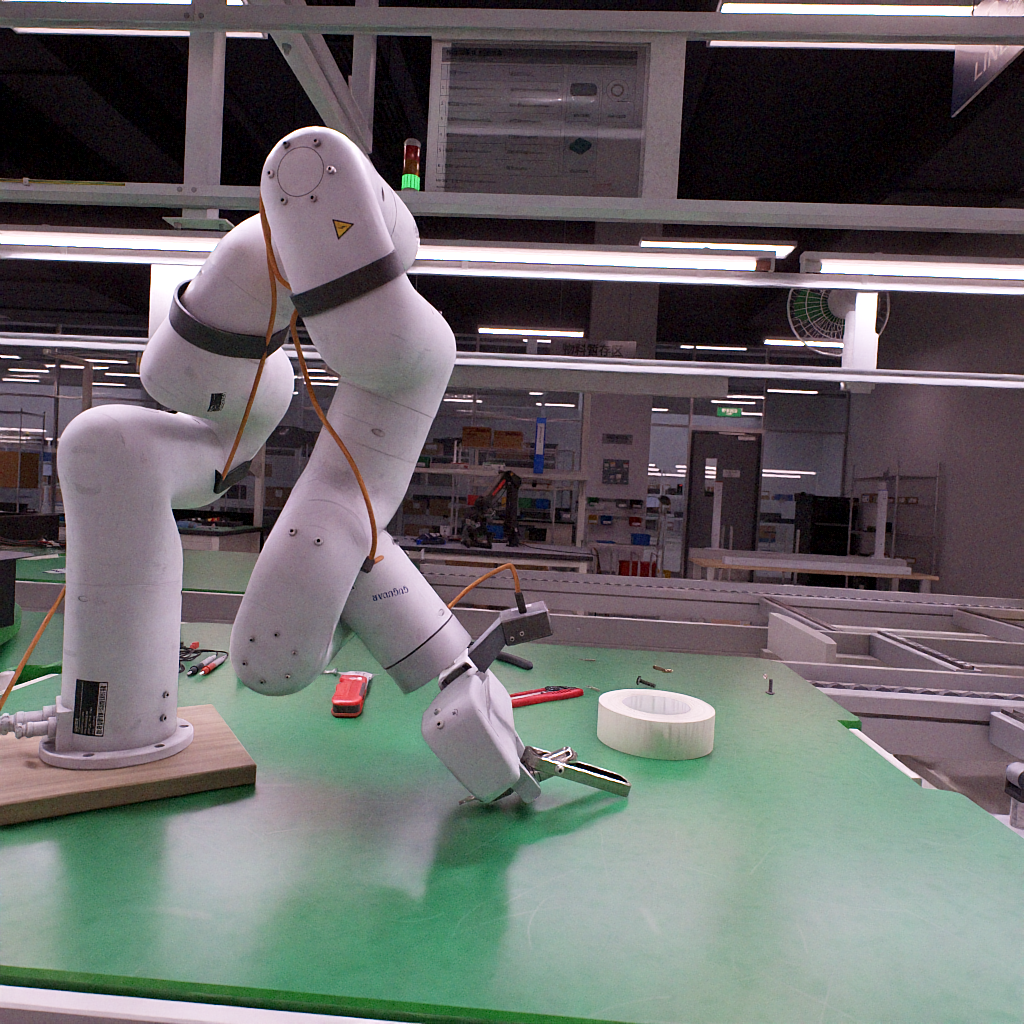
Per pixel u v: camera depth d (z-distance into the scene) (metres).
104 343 2.325
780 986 0.412
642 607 2.589
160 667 0.658
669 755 0.764
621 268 2.226
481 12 1.055
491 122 1.068
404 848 0.546
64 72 5.977
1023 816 0.818
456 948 0.430
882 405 9.299
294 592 0.543
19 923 0.433
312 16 1.069
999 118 4.584
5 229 2.239
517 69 1.064
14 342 2.340
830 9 2.995
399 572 0.607
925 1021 0.390
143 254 2.311
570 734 0.830
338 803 0.618
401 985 0.396
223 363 0.627
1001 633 2.247
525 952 0.430
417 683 0.603
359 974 0.403
